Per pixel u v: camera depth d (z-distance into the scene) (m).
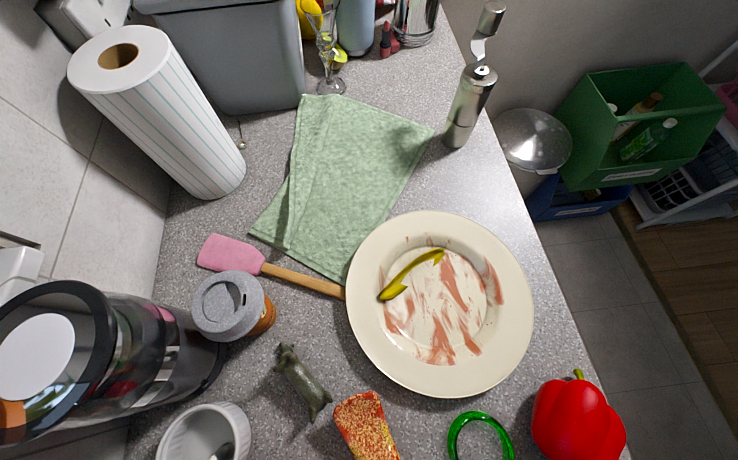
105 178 0.374
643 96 1.148
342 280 0.425
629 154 1.141
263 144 0.544
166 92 0.324
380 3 0.651
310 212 0.475
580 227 1.408
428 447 0.341
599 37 0.924
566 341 0.383
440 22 0.674
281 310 0.415
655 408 1.093
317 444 0.347
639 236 1.377
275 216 0.469
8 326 0.218
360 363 0.382
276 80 0.510
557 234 1.398
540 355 0.377
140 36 0.329
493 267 0.409
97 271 0.345
